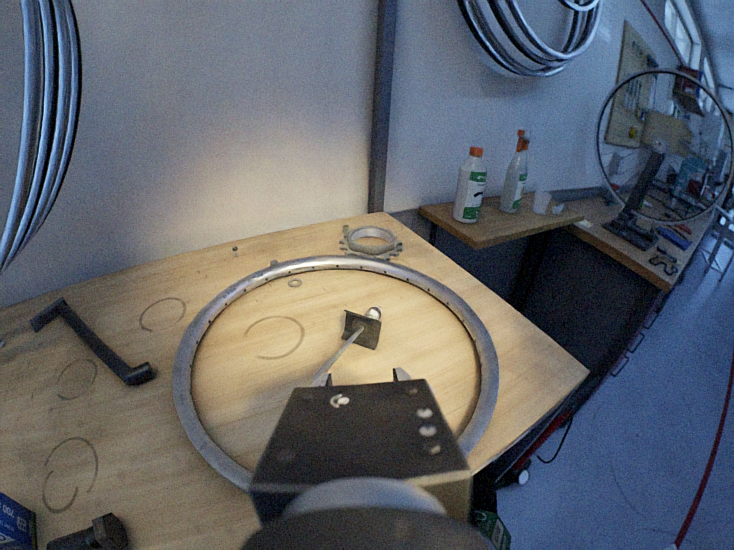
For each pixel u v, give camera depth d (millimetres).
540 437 936
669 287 752
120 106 407
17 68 241
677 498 848
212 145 544
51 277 469
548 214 936
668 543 684
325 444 114
